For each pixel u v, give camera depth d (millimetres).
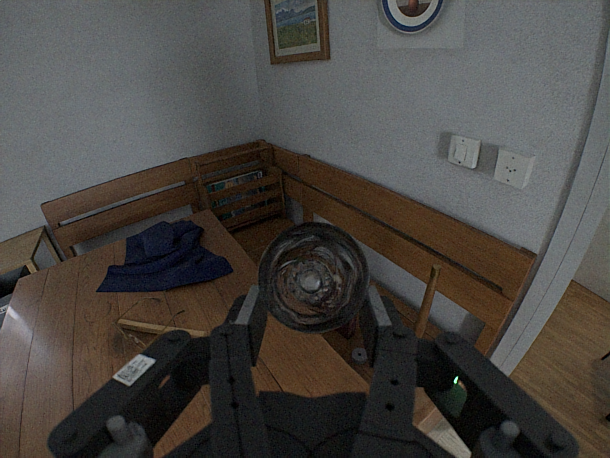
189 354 94
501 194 639
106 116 1139
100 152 1189
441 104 691
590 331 1239
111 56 1035
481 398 69
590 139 415
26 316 627
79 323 618
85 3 864
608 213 1297
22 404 409
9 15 700
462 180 723
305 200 1389
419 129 782
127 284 745
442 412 87
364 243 1109
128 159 1284
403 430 55
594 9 317
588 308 1380
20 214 1051
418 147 810
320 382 495
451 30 578
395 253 981
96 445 53
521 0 419
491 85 559
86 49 959
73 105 1029
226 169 1624
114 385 70
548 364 1138
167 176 1393
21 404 408
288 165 1406
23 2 711
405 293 1081
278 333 600
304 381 498
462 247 737
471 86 602
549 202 539
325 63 1000
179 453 54
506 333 722
